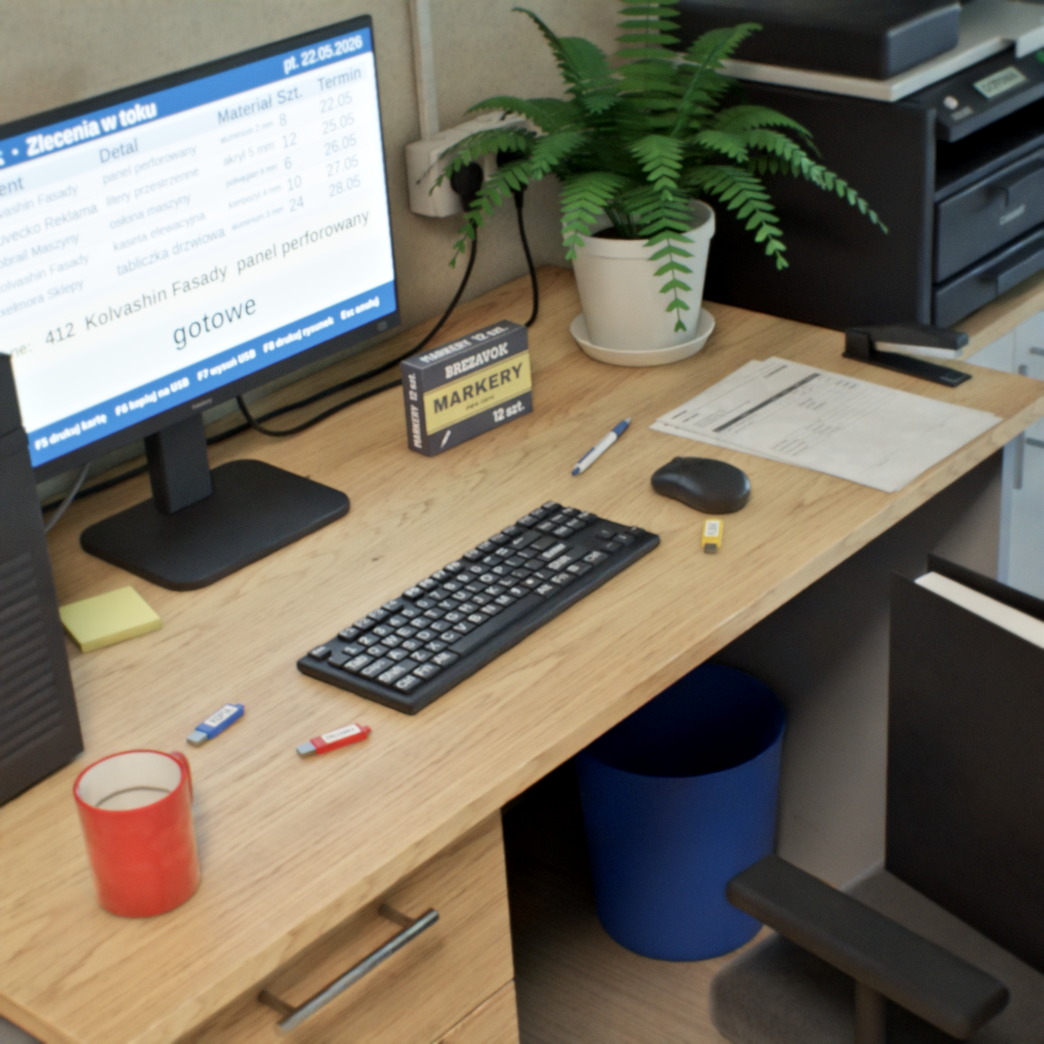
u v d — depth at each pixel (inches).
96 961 58.41
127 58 82.63
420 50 94.49
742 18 97.76
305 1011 60.49
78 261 73.34
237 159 77.42
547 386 92.12
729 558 77.02
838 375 91.05
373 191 83.01
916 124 93.60
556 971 102.52
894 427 86.00
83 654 73.68
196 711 69.83
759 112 91.28
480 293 102.71
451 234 99.97
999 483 90.89
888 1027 69.94
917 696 72.74
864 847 104.79
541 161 85.61
